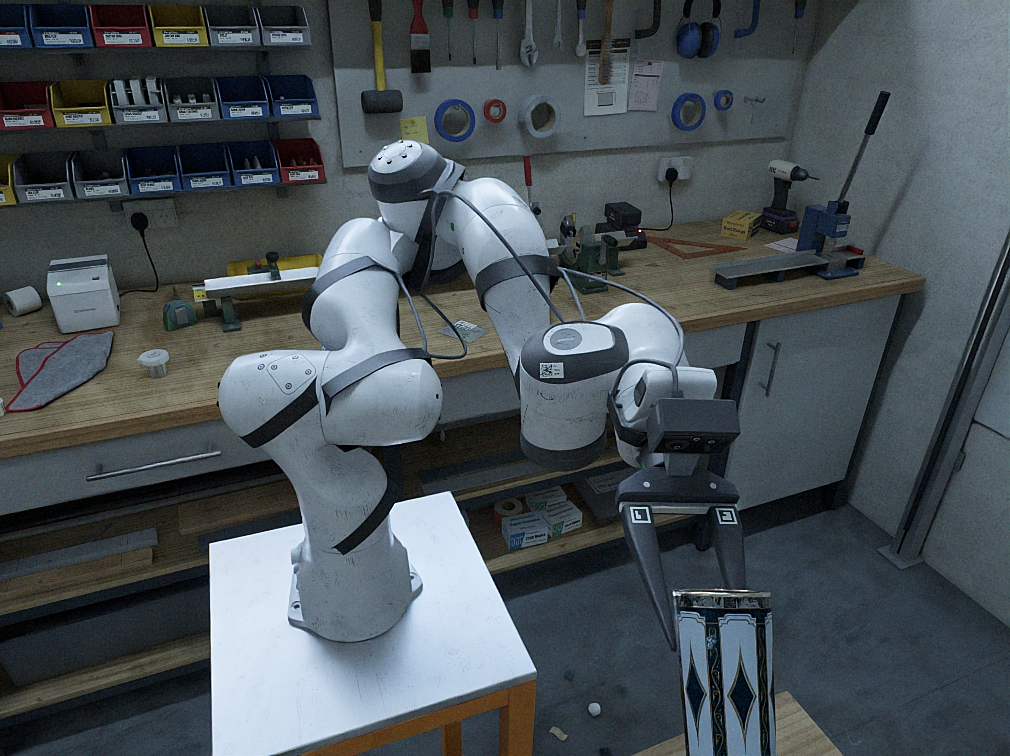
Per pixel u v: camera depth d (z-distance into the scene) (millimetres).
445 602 994
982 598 2153
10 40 1419
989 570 2115
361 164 1965
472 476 1918
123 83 1600
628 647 1999
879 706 1850
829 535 2425
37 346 1585
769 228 2449
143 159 1747
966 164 1966
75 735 1736
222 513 1744
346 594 907
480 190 924
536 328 892
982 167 1927
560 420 733
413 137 1985
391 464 1743
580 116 2154
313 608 930
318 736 815
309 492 833
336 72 1833
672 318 782
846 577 2253
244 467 1923
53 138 1676
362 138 1934
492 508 2268
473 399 1672
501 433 2108
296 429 787
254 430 792
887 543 2395
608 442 2078
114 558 1601
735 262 2002
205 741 1729
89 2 1587
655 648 1998
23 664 1639
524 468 1954
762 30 2263
